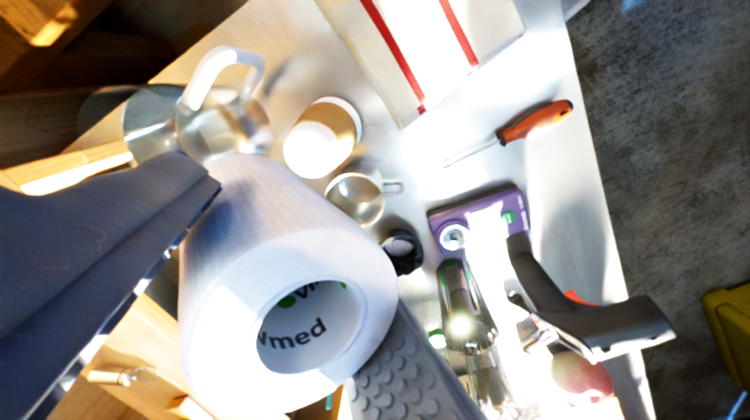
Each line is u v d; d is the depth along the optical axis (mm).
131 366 310
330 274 55
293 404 62
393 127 331
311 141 235
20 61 323
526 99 310
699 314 1576
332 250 53
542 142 330
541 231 383
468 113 320
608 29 1011
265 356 58
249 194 66
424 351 63
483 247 399
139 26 525
